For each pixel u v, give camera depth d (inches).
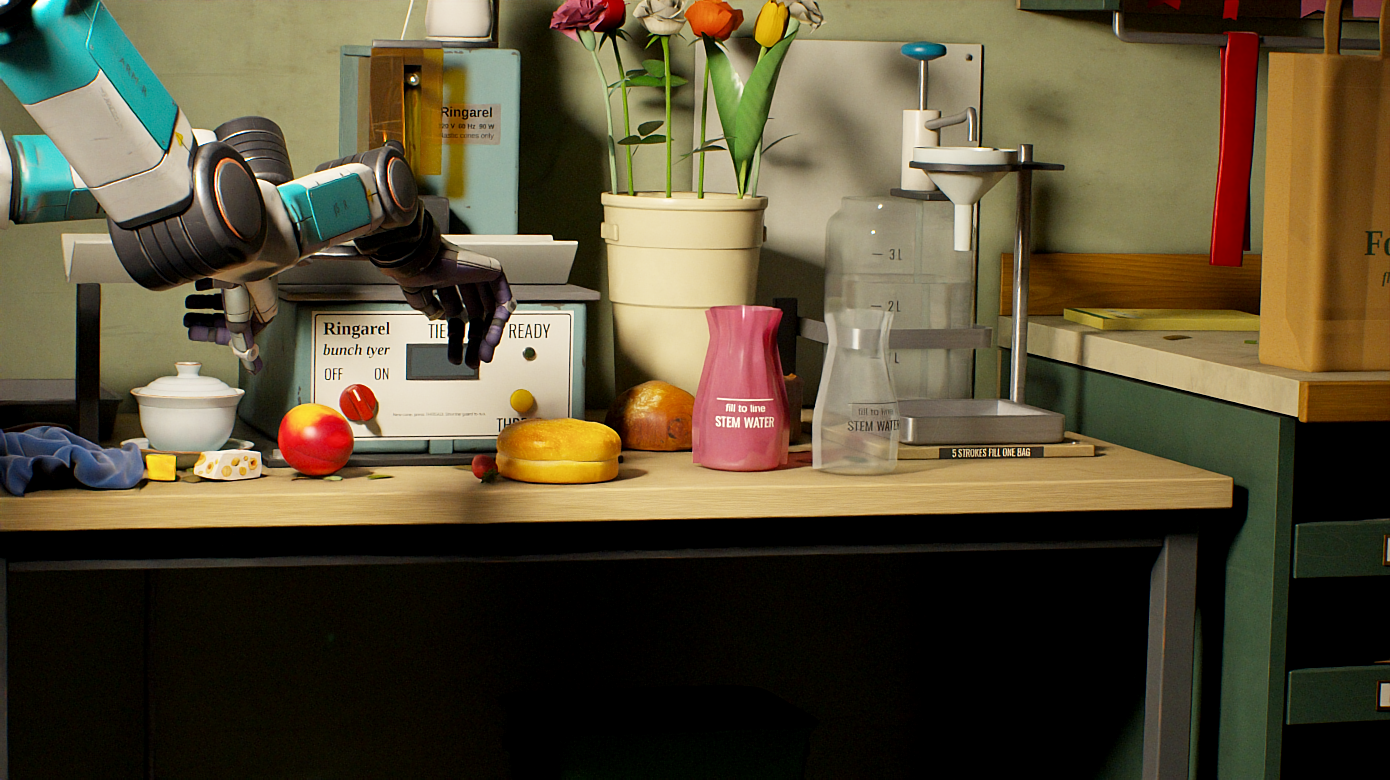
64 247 132.09
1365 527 132.90
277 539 124.03
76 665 146.82
